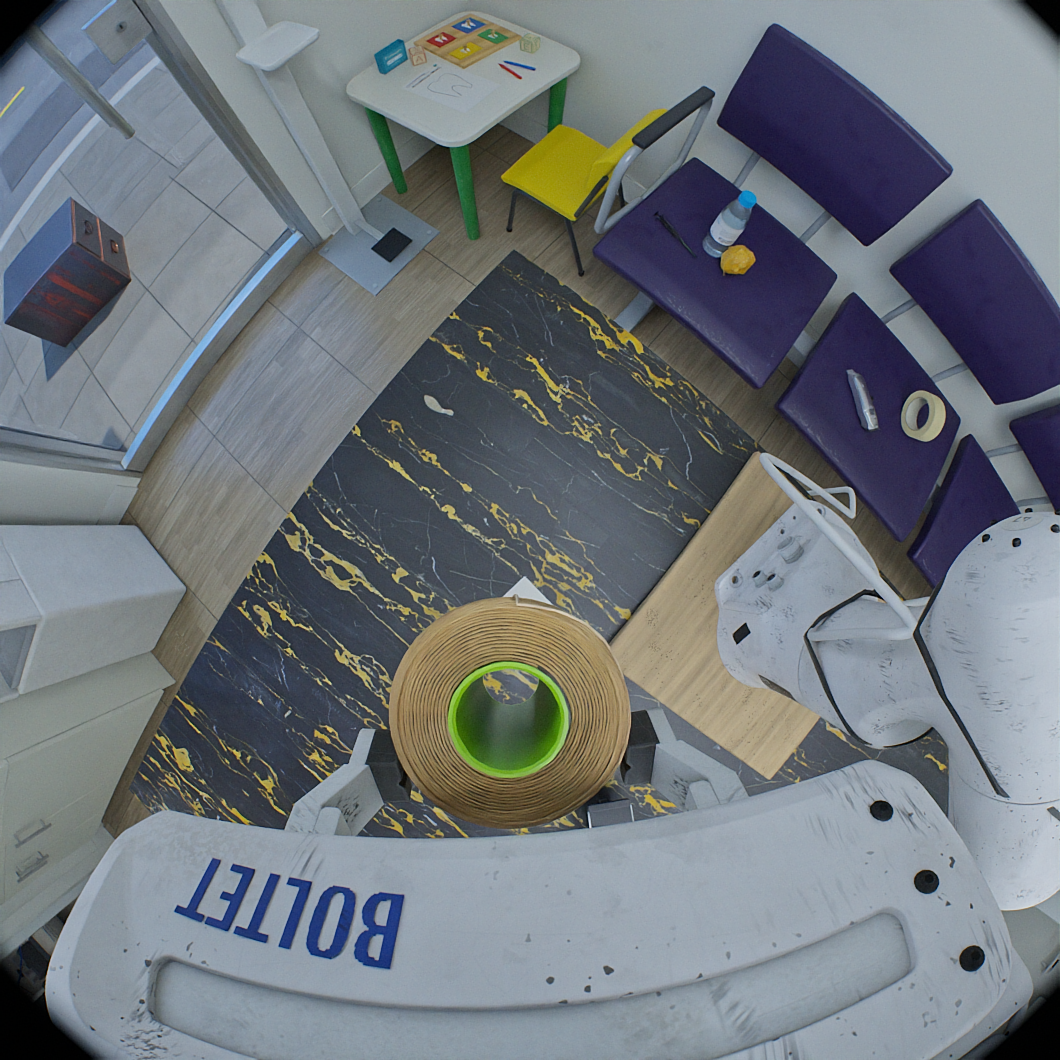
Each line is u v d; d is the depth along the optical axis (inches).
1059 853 3.83
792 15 18.97
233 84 24.51
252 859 2.83
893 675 8.64
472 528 19.04
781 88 23.93
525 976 2.14
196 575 49.96
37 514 34.91
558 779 4.33
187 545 50.00
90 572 35.61
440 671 4.56
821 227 36.16
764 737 18.75
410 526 18.96
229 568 50.16
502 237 52.20
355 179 47.06
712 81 29.54
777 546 17.35
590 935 2.42
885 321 36.95
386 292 51.58
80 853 40.00
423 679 4.55
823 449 35.21
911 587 52.98
